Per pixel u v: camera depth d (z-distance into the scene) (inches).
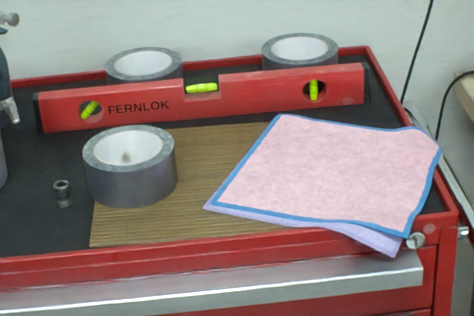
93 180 42.38
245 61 54.94
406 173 43.41
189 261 39.84
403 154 44.76
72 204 43.20
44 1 53.44
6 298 39.47
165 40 55.41
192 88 48.92
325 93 49.61
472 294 64.74
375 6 55.49
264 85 48.87
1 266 39.12
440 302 42.37
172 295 39.09
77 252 39.27
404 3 55.55
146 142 44.56
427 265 41.18
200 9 54.61
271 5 54.89
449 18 56.30
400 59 57.44
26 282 39.66
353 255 40.53
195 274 40.21
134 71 53.09
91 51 55.32
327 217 40.54
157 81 49.07
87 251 39.29
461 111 59.73
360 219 39.81
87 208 42.84
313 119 48.51
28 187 44.72
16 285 39.69
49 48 54.96
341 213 40.90
